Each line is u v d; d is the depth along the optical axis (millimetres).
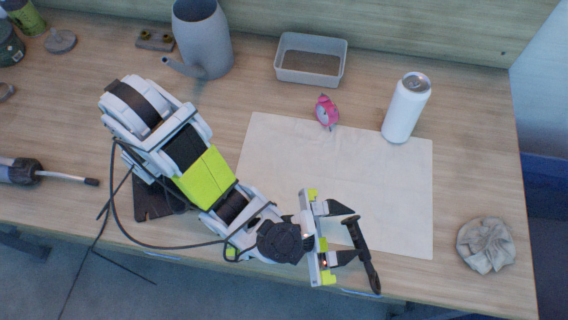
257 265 702
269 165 801
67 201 761
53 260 1588
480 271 688
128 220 742
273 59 945
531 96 1038
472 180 788
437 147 826
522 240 726
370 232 732
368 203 761
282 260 508
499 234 700
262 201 557
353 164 803
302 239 567
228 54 884
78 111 867
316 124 851
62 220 741
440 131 845
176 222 741
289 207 756
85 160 806
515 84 1010
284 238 514
